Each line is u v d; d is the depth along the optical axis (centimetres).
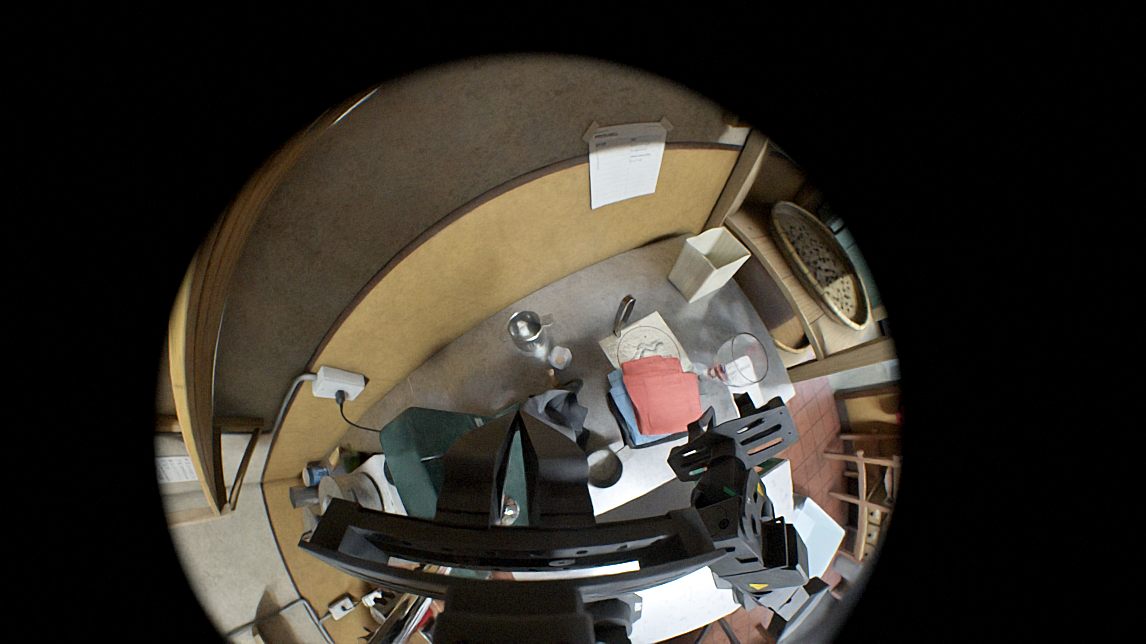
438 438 24.5
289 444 47.4
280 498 58.4
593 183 21.4
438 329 46.4
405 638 6.5
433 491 19.7
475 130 9.9
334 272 19.2
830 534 45.1
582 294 45.2
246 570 27.6
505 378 49.6
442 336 49.7
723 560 9.3
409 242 22.5
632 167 18.0
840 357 14.7
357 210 13.4
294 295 17.2
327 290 20.9
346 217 13.3
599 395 44.2
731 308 35.0
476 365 51.7
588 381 44.9
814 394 74.6
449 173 14.8
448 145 10.9
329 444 66.2
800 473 78.9
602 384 44.1
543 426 10.8
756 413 12.5
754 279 42.3
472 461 7.1
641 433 39.0
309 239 12.4
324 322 25.5
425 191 15.9
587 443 44.8
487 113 8.0
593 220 30.4
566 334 46.1
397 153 9.3
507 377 49.5
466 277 35.3
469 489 7.0
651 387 39.1
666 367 39.5
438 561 6.9
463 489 6.9
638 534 5.9
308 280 17.1
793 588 7.3
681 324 39.2
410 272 27.9
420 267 28.0
